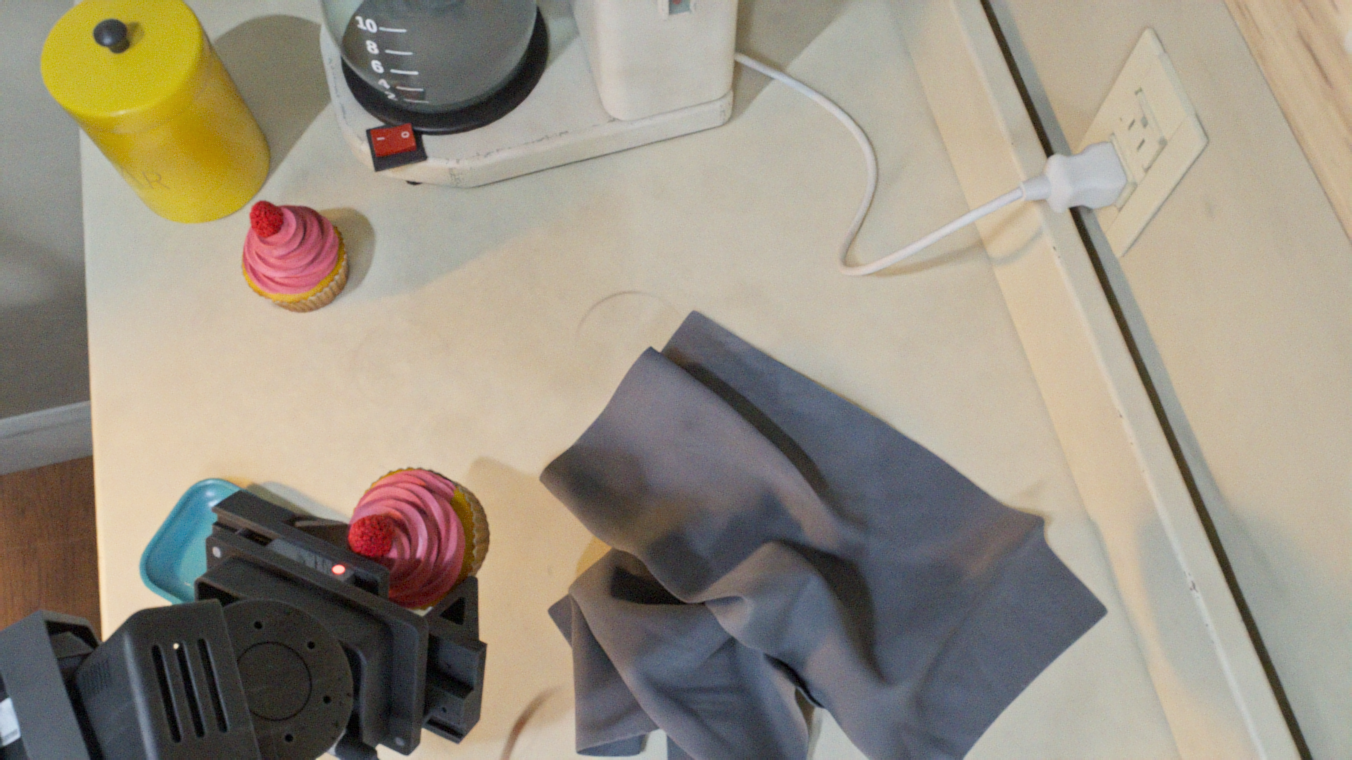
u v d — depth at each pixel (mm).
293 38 809
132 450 692
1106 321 625
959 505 677
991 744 627
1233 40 499
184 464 688
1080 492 677
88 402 1520
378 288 734
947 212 755
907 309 728
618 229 750
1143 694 637
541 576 662
